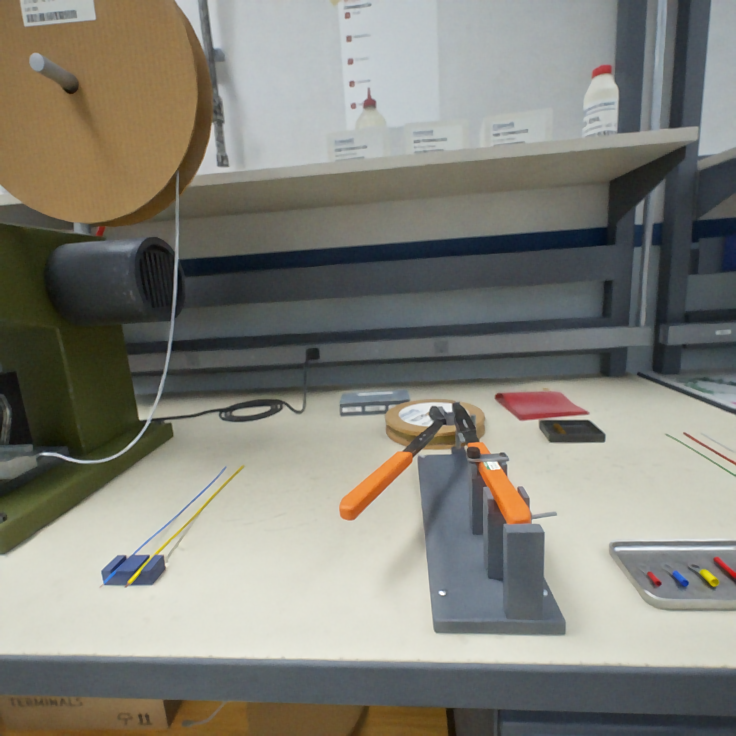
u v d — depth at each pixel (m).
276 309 1.000
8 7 0.430
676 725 0.302
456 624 0.284
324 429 0.708
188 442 0.690
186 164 0.482
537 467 0.519
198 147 0.477
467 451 0.366
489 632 0.283
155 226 0.983
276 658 0.278
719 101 0.837
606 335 0.859
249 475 0.552
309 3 0.862
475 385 0.924
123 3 0.421
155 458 0.632
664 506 0.418
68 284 0.530
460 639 0.281
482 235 0.927
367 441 0.642
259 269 0.984
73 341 0.576
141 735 0.911
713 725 0.300
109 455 0.580
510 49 0.849
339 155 0.720
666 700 0.256
